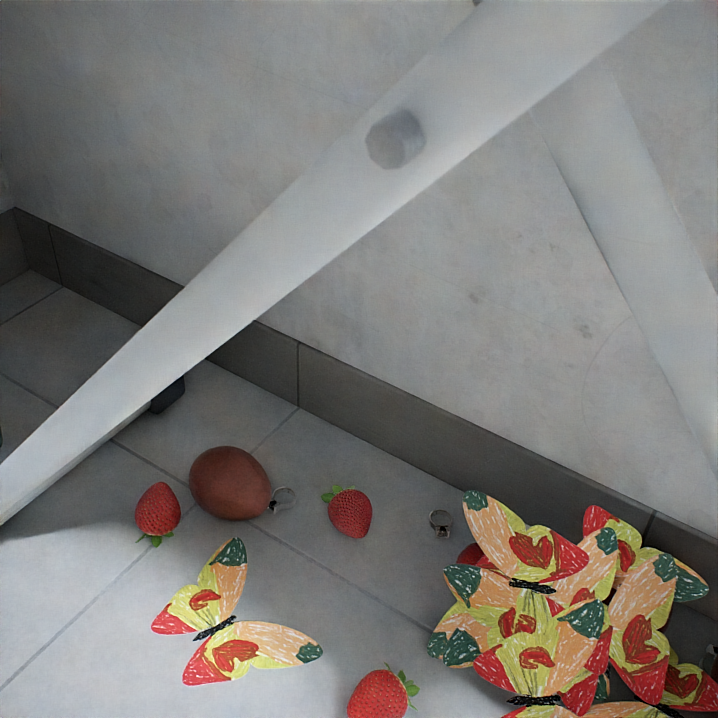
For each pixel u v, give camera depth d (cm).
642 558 60.8
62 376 83.0
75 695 58.5
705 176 47.3
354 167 21.1
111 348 86.5
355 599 65.1
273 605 64.4
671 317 25.2
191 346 30.0
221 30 61.7
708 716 58.9
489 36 17.3
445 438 71.0
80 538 68.5
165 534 68.0
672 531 62.1
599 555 60.7
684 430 57.4
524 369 62.7
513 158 53.6
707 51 43.7
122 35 67.9
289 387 79.8
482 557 62.3
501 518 62.9
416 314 66.0
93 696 58.5
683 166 47.7
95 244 86.6
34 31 73.9
